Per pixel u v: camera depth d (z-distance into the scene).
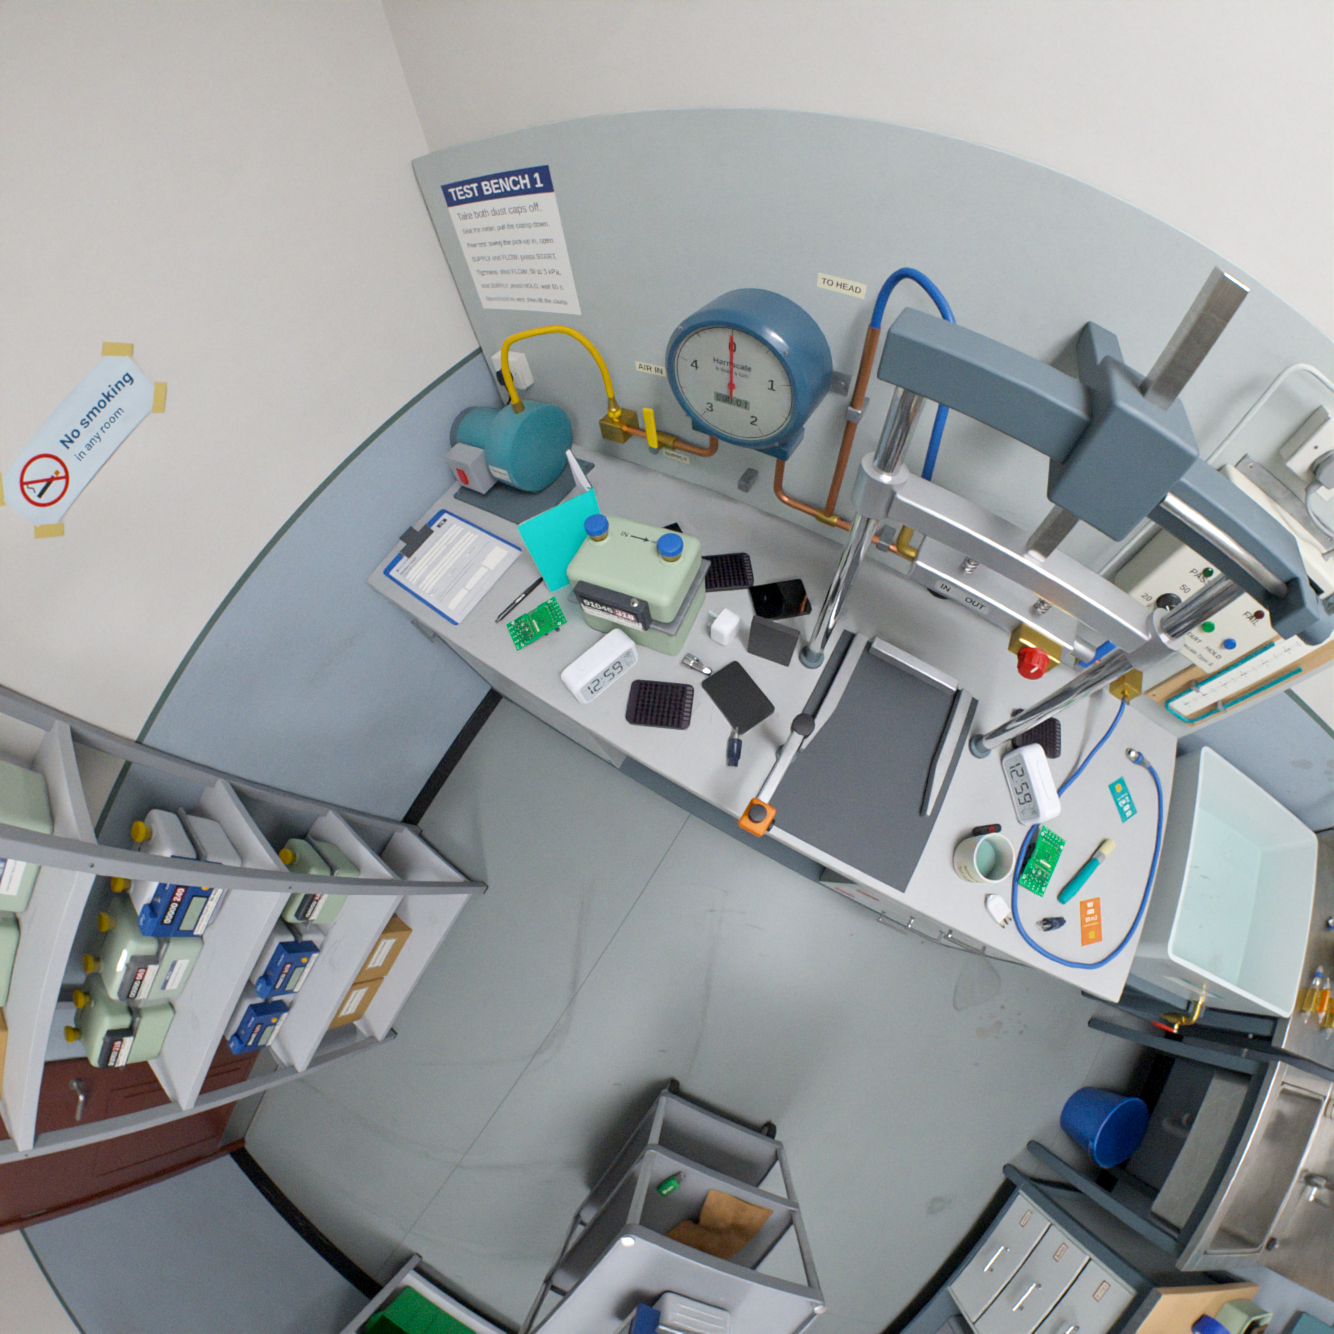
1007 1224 0.751
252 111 0.219
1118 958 0.577
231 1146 0.943
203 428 0.502
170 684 0.628
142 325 0.313
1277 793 0.632
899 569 0.909
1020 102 0.196
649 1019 1.354
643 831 1.614
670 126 0.360
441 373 0.901
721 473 0.959
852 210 0.384
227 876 0.540
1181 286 0.230
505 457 0.878
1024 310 0.377
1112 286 0.285
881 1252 0.889
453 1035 1.330
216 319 0.416
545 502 1.030
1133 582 0.515
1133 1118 0.830
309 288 0.524
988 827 0.699
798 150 0.340
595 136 0.397
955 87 0.217
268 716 0.897
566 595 0.935
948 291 0.415
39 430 0.241
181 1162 0.675
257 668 0.825
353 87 0.302
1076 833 0.682
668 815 1.632
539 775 1.712
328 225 0.470
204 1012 0.556
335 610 0.976
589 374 0.874
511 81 0.357
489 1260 0.917
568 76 0.342
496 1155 1.134
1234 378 0.255
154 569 0.525
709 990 1.386
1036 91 0.176
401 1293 0.697
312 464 0.745
